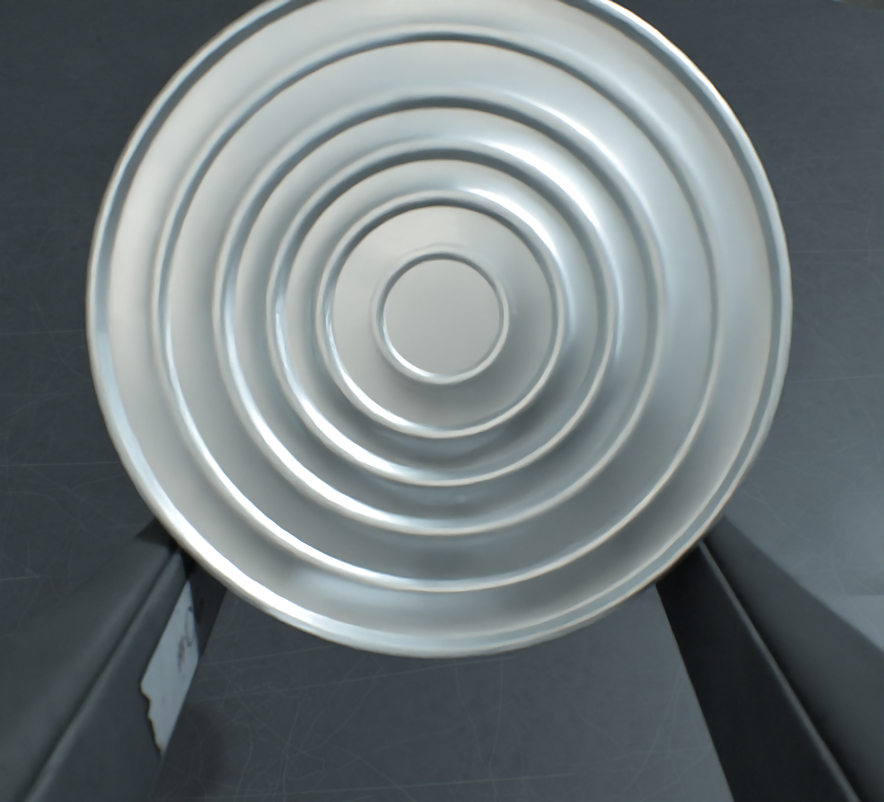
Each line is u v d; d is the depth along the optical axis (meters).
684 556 0.114
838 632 0.094
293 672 0.308
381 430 0.114
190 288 0.111
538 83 0.111
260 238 0.112
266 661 0.311
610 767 0.289
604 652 0.308
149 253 0.110
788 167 0.426
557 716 0.298
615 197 0.112
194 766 0.294
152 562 0.109
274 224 0.112
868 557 0.323
